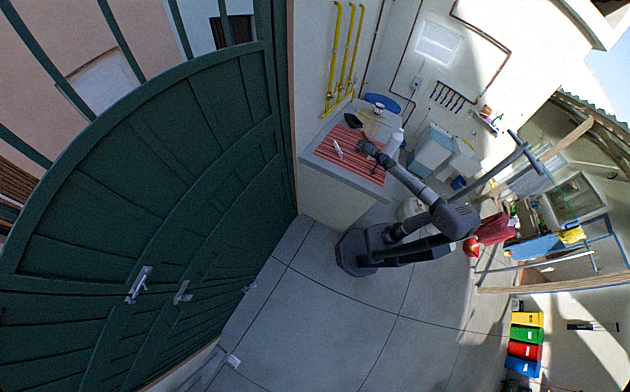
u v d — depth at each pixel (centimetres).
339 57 62.1
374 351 88.0
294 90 47.7
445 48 92.4
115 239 12.9
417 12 73.1
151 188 20.3
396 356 81.0
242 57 25.1
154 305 23.1
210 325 66.7
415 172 214.3
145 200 19.4
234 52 22.1
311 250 151.1
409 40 110.0
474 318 85.8
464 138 160.2
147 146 16.7
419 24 85.8
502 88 70.4
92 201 8.1
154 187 21.0
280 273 135.3
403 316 108.4
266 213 88.1
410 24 91.9
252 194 62.7
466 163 148.5
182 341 37.5
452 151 145.1
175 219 28.3
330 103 88.4
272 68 35.3
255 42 24.4
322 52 46.9
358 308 117.5
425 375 57.9
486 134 127.1
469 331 77.0
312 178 100.3
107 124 7.9
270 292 123.3
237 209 56.2
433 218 30.9
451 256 143.9
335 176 81.1
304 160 84.2
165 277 28.0
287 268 138.9
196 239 38.9
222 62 22.1
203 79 21.0
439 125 177.5
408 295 121.8
